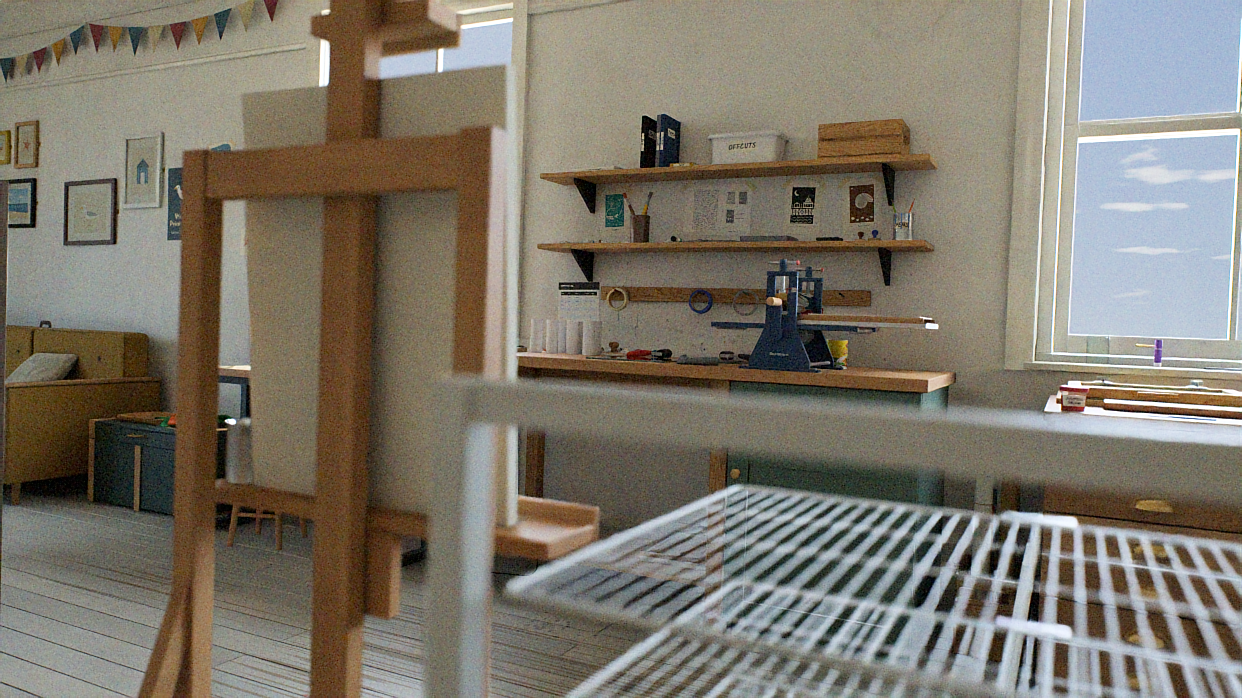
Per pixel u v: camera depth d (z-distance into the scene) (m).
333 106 0.994
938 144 3.217
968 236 3.173
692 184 3.650
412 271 0.998
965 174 3.176
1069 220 3.151
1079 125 3.136
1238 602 2.161
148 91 5.206
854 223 3.353
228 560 3.596
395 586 1.011
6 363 5.458
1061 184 3.162
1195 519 2.200
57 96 5.606
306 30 4.631
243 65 4.845
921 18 3.242
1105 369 2.955
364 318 0.992
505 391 0.473
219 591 3.197
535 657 2.682
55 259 5.623
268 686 2.404
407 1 0.985
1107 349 3.099
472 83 0.943
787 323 2.768
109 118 5.372
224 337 4.923
